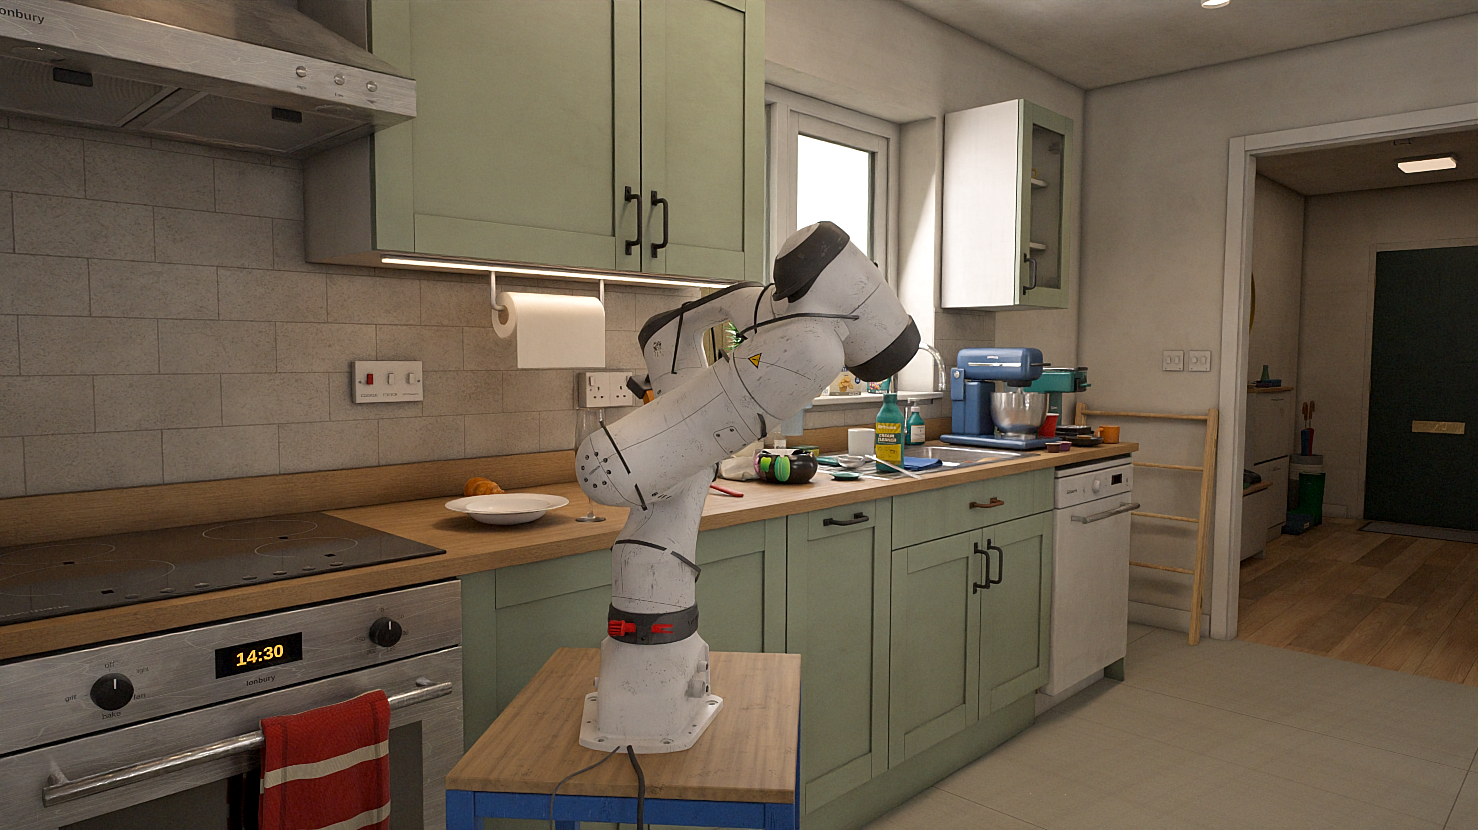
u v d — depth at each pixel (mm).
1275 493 6090
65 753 1102
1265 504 5574
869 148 3445
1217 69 3919
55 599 1180
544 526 1725
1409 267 6683
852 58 3070
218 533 1613
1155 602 4198
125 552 1457
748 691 1305
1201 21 3416
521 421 2222
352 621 1342
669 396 1163
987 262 3374
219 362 1745
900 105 3279
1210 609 4035
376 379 1943
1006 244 3319
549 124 1877
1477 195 6398
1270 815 2475
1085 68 3981
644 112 2041
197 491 1717
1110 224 4263
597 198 1971
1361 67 3565
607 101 1977
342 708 1276
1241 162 3858
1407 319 6705
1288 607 4526
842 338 1120
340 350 1906
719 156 2221
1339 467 7041
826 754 2213
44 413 1558
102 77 1300
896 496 2357
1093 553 3204
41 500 1549
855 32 3075
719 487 2130
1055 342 4228
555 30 1876
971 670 2672
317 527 1672
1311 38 3593
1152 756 2836
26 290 1532
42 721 1084
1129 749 2886
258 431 1800
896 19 3235
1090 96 4300
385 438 1983
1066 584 3063
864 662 2305
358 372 1915
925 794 2584
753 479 2384
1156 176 4111
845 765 2260
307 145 1713
